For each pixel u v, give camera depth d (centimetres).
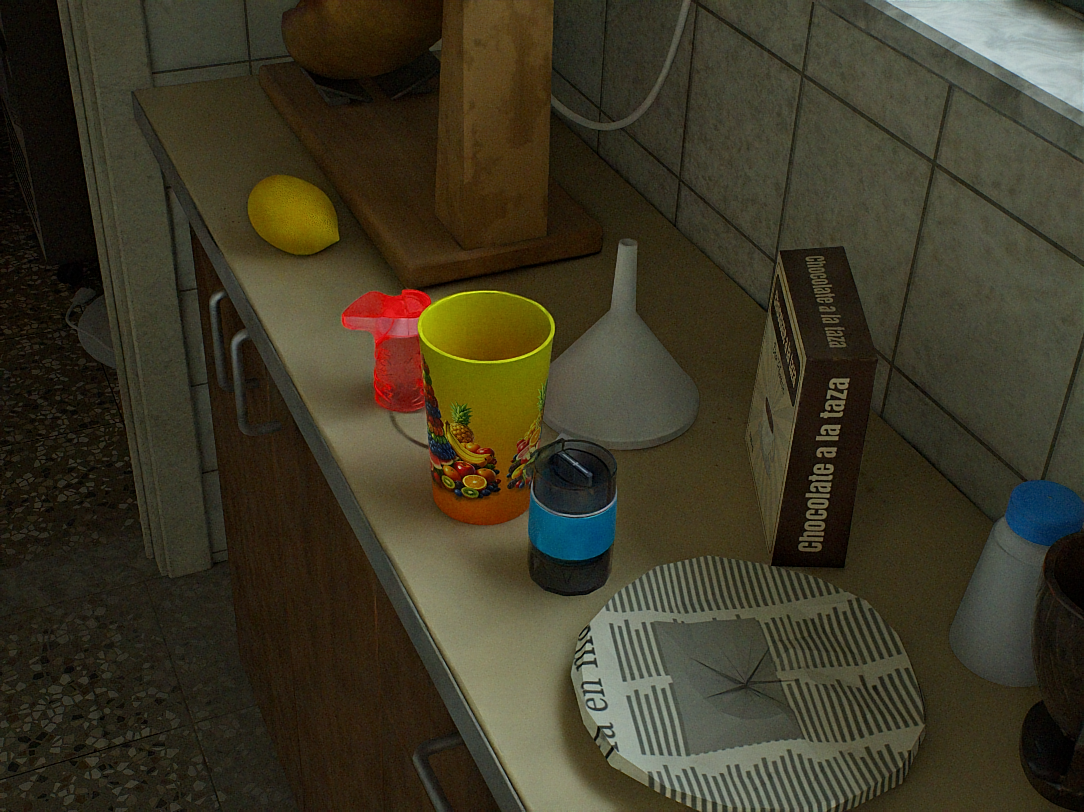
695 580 83.6
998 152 85.2
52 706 193.6
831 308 84.2
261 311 109.8
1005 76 69.2
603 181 129.7
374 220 116.6
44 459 236.9
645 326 98.0
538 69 107.2
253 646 173.6
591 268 116.9
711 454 97.0
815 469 83.9
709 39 112.4
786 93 104.2
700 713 74.9
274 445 133.8
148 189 179.8
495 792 76.3
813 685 77.1
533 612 84.0
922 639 83.3
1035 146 82.4
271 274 114.4
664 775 71.7
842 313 83.7
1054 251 82.7
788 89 103.9
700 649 79.2
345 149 126.8
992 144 85.6
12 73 253.5
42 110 258.9
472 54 104.3
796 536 86.6
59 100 259.2
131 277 185.3
